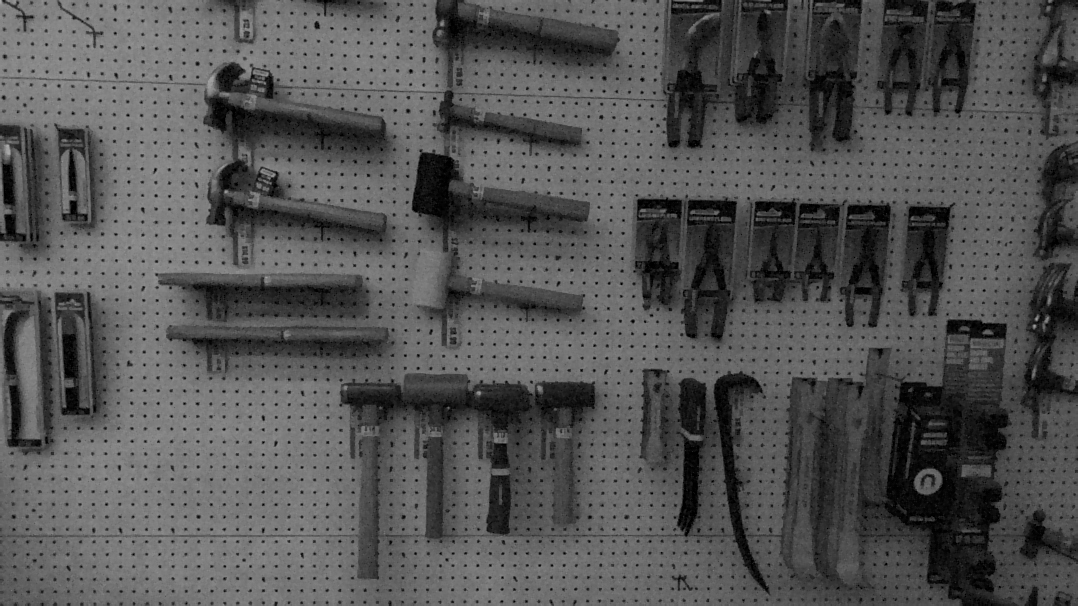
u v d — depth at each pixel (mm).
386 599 1953
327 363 1903
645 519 1979
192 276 1741
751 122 1973
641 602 1994
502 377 1931
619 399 1953
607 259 1926
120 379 1876
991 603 1203
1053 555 2053
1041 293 1955
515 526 1960
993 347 1862
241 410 1898
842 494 1865
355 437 1901
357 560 1942
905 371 1993
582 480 1962
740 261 1947
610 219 1969
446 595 1962
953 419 1949
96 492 1891
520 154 1896
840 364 1981
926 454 1861
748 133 1925
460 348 1920
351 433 1900
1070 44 1959
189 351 1881
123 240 1853
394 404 1866
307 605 1942
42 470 1880
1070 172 1940
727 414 1909
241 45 1838
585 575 1980
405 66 1864
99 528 1898
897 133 1948
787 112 1928
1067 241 1994
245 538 1921
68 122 1827
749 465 1985
